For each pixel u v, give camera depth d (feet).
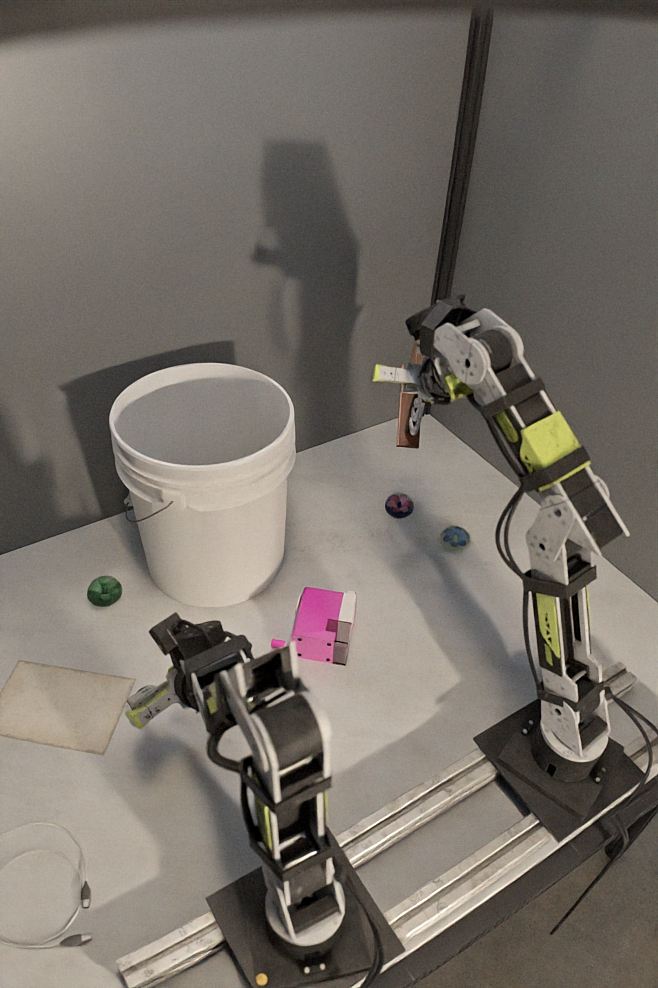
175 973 2.910
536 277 4.538
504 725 3.698
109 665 4.052
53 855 3.268
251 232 4.236
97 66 3.274
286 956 2.827
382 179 4.504
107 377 4.296
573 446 2.836
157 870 3.247
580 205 4.075
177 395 4.359
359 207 4.536
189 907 3.134
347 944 2.870
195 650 3.046
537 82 4.019
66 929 3.026
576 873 5.515
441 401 3.252
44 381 4.098
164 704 3.294
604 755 3.540
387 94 4.168
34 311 3.829
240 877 3.242
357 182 4.420
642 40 3.361
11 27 0.434
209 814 3.452
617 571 4.747
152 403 4.273
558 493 2.757
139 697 3.302
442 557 4.774
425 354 3.040
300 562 4.689
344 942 2.876
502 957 5.045
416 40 4.048
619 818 3.307
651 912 5.276
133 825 3.396
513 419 2.777
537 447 2.763
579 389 4.537
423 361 3.361
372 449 5.623
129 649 4.137
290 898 2.610
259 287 4.489
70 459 4.500
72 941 2.961
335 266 4.706
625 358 4.163
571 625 3.242
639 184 3.706
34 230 3.583
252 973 2.813
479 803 3.544
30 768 3.582
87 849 3.300
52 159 3.426
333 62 3.878
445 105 4.421
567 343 4.498
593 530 2.750
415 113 4.344
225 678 2.265
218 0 0.493
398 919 3.033
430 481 5.357
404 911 3.038
